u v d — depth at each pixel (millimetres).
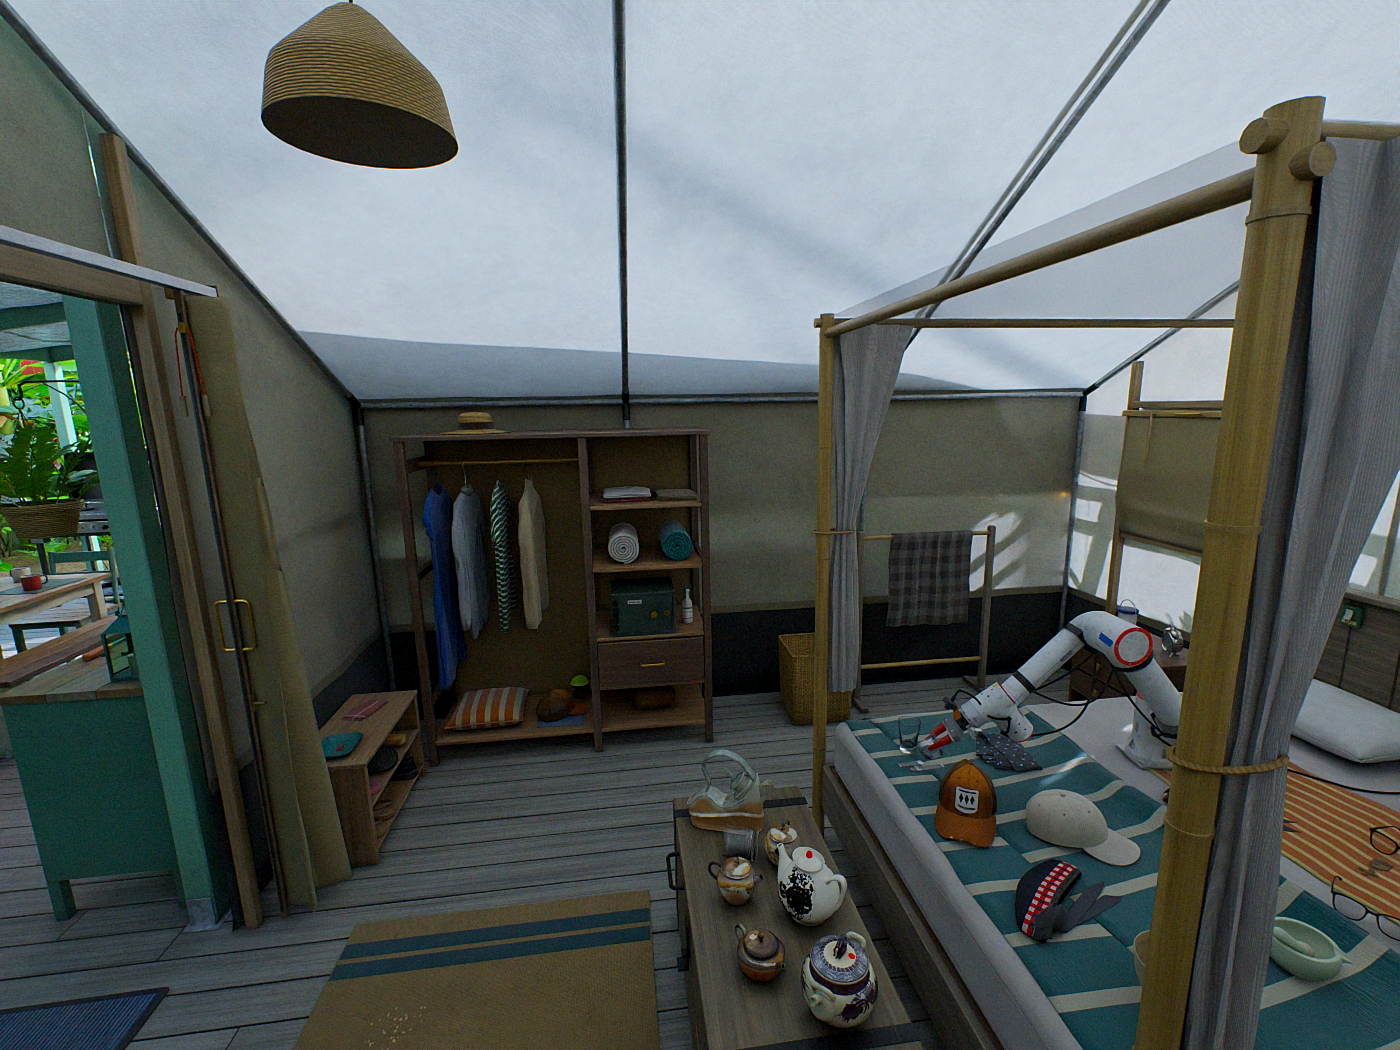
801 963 1523
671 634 3264
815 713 2503
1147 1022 916
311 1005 1935
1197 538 3108
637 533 3625
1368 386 723
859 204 2279
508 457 3446
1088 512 3943
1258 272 712
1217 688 797
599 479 3537
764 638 3938
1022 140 2087
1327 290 705
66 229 1644
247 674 2054
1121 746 2224
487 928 2203
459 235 2275
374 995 1958
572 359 3145
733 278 2626
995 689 1935
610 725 3340
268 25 1563
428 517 2963
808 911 1588
